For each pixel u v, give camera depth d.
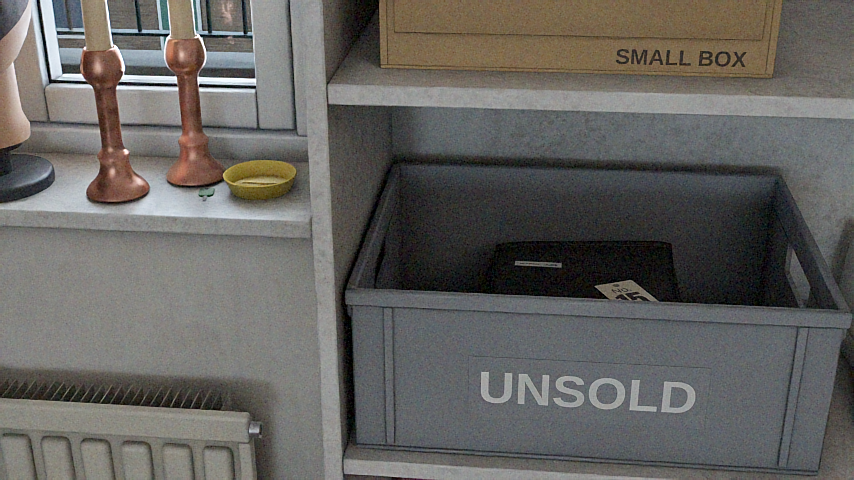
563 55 0.850
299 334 1.359
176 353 1.391
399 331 0.933
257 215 1.285
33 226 1.309
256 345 1.373
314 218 0.875
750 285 1.201
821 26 0.986
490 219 1.202
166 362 1.398
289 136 1.437
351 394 1.010
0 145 1.318
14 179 1.348
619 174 1.164
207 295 1.351
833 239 1.211
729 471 0.955
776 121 1.163
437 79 0.842
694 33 0.827
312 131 0.845
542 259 1.117
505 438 0.966
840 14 1.027
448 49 0.858
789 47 0.921
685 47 0.837
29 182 1.340
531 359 0.929
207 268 1.335
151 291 1.357
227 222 1.278
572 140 1.196
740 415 0.930
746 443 0.941
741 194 1.159
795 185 1.190
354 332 0.938
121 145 1.321
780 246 1.109
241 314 1.357
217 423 1.306
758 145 1.176
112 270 1.351
